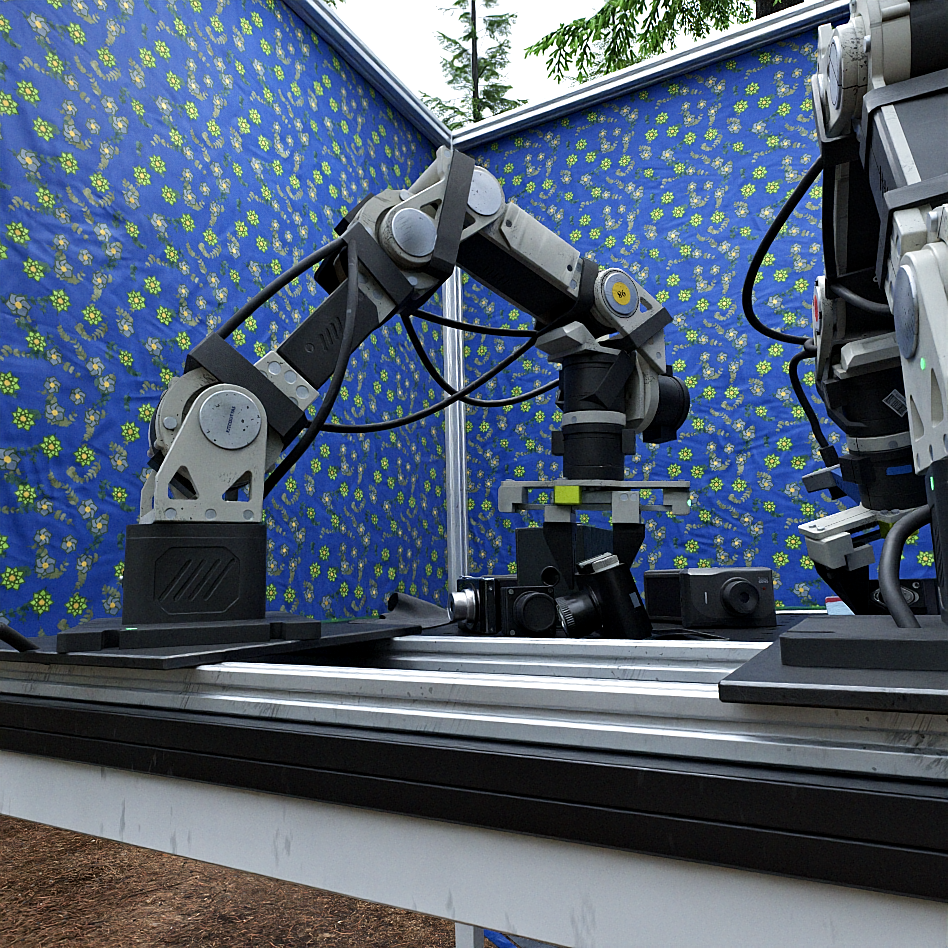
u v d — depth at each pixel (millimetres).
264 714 304
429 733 266
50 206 716
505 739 251
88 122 761
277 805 293
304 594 980
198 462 430
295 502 981
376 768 259
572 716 243
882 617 313
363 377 1143
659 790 211
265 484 485
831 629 258
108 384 753
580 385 627
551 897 234
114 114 790
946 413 244
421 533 1248
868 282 512
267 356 463
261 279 964
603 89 1274
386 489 1169
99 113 774
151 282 811
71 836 2832
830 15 1119
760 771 207
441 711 267
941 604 280
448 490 1331
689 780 207
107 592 730
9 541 652
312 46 1109
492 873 245
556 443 642
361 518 1105
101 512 732
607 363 625
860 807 187
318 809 283
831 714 203
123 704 349
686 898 214
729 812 201
